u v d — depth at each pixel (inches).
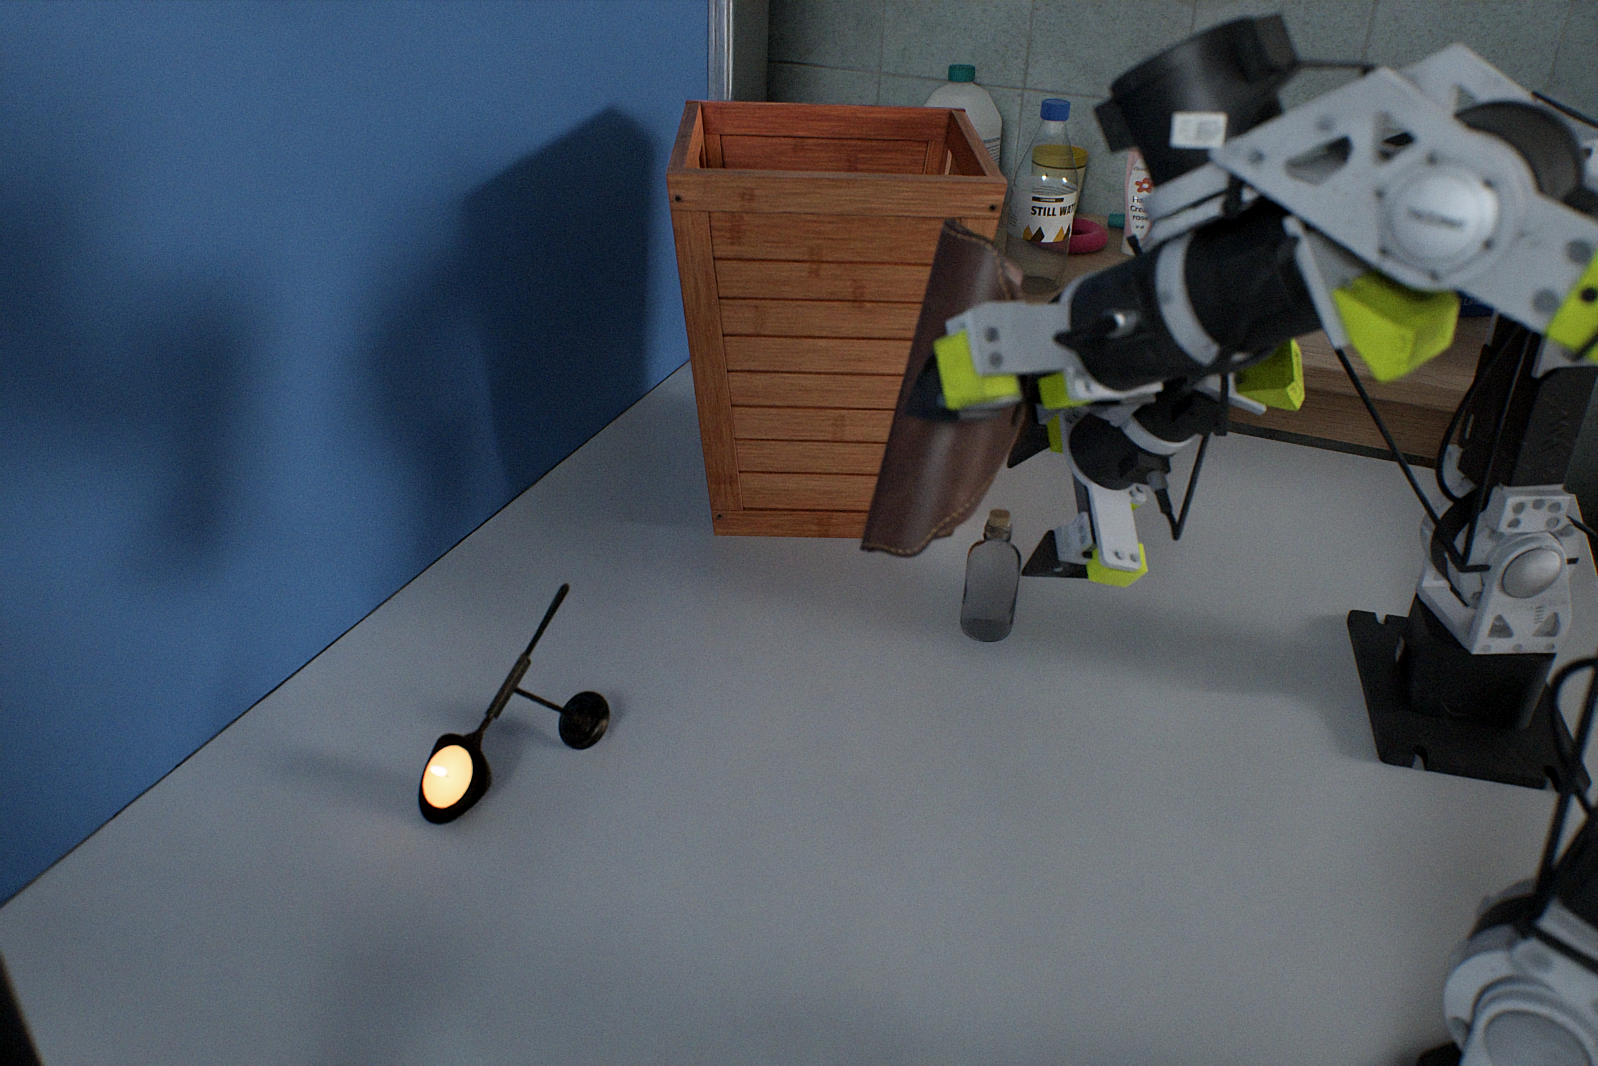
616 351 49.60
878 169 44.90
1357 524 45.15
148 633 30.53
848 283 37.94
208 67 28.67
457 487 41.40
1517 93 18.03
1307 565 42.61
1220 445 50.33
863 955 27.79
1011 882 29.79
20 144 24.88
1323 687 36.75
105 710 29.80
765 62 72.21
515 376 43.23
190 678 32.12
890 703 35.47
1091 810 31.99
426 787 31.13
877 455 41.46
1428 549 34.48
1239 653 38.08
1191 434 30.87
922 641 38.10
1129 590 40.92
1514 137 16.37
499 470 43.54
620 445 48.67
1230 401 29.44
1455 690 34.58
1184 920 28.95
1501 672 34.01
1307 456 49.73
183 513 30.76
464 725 34.07
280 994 26.42
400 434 38.01
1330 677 37.18
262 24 29.85
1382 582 41.83
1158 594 40.77
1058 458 48.89
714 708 35.03
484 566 40.93
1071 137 68.06
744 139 44.42
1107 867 30.30
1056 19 65.72
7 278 25.22
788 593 40.13
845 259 37.49
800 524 42.82
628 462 47.48
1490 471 32.20
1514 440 31.16
